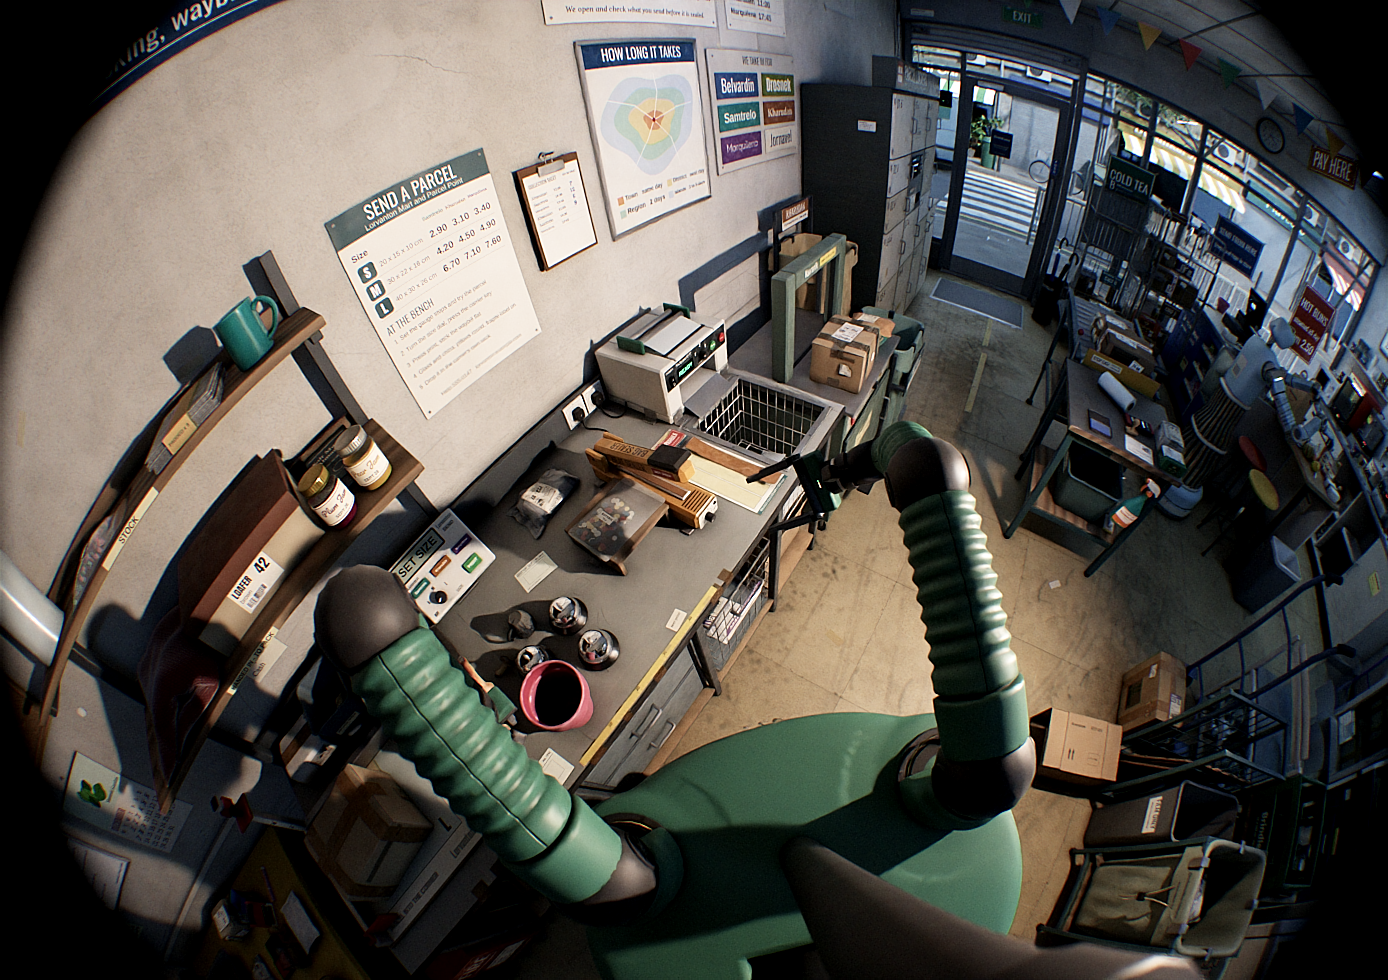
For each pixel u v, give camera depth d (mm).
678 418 1401
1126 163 2005
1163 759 828
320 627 233
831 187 1964
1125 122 1731
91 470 231
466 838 662
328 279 617
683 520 1135
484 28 550
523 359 1179
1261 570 1202
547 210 984
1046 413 1984
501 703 629
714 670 1431
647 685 895
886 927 86
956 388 2726
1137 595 1626
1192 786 650
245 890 465
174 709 294
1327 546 1121
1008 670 327
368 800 579
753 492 1198
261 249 456
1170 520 1853
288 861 600
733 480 1231
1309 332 1295
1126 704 1257
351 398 727
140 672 307
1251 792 474
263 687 694
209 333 425
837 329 1538
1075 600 1693
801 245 2173
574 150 965
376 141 544
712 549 1100
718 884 377
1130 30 1009
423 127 610
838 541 2074
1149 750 1100
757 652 1773
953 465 404
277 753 700
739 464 1264
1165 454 1136
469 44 555
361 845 512
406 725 243
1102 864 801
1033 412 2534
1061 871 960
